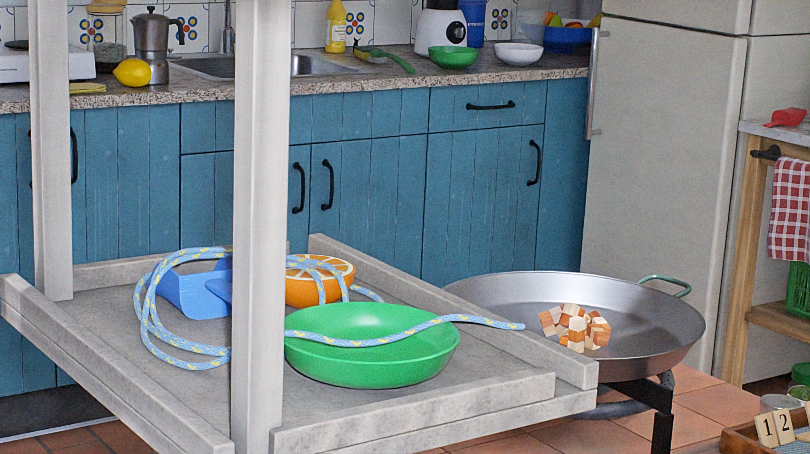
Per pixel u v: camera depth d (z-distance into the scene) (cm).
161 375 94.4
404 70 397.2
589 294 231.0
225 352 98.2
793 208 350.8
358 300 112.6
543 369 93.2
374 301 112.5
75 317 105.3
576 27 448.4
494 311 225.8
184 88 348.8
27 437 355.2
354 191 387.7
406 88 389.4
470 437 89.8
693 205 388.4
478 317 99.0
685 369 242.9
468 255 417.6
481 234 418.5
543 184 428.1
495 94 408.4
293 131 371.4
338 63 403.5
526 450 205.7
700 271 389.0
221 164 361.2
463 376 96.8
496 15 473.9
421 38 425.0
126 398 89.0
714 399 229.4
